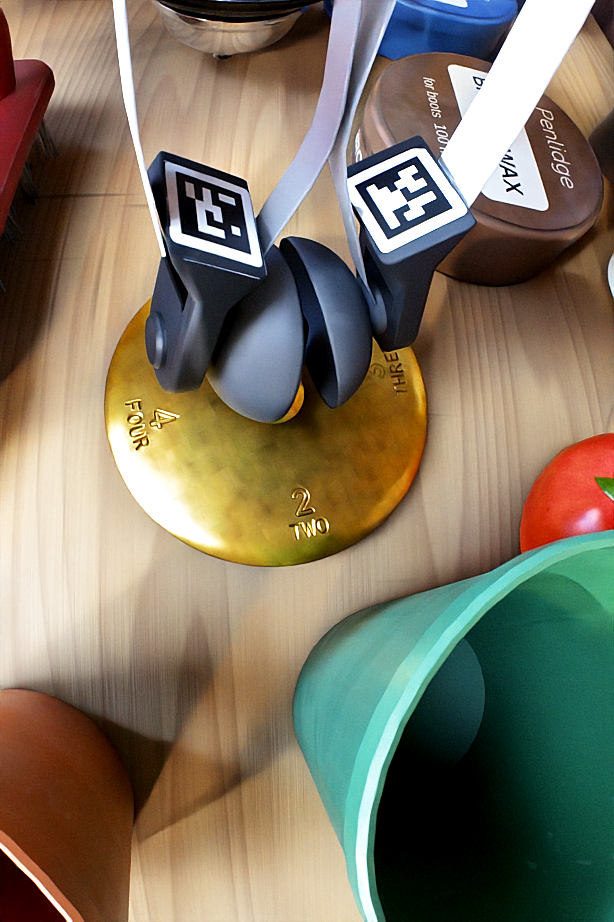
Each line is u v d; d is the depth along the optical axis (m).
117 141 0.188
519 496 0.182
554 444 0.189
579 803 0.103
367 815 0.058
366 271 0.131
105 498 0.159
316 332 0.148
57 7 0.204
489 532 0.177
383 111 0.166
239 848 0.141
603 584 0.092
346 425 0.158
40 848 0.054
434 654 0.064
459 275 0.193
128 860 0.095
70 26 0.201
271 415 0.123
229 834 0.142
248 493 0.149
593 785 0.104
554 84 0.246
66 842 0.065
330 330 0.113
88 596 0.152
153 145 0.190
